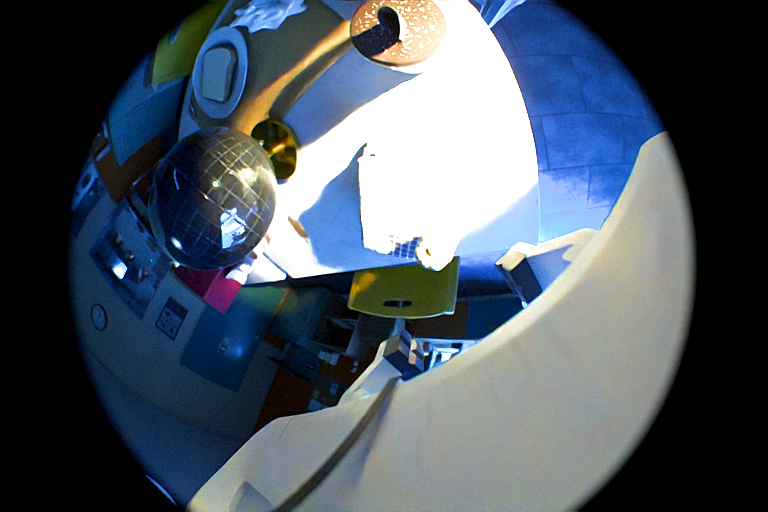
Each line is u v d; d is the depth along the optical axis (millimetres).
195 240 124
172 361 1178
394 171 193
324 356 2051
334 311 2490
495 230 275
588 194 583
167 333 1227
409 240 264
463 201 195
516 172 189
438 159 181
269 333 2584
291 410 1853
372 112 190
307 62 136
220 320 1930
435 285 573
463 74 120
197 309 1698
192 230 117
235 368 1935
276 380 2379
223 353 1849
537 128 517
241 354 2077
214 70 104
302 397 1940
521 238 265
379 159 180
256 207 172
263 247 499
